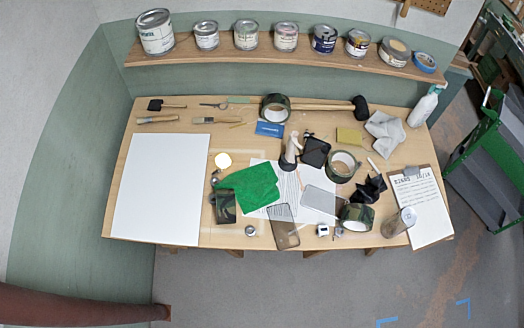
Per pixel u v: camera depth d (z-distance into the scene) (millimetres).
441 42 799
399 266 1502
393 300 1405
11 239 447
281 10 787
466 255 1503
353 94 1124
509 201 1258
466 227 1599
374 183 877
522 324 1160
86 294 762
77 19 647
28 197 527
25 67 471
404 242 845
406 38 822
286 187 935
